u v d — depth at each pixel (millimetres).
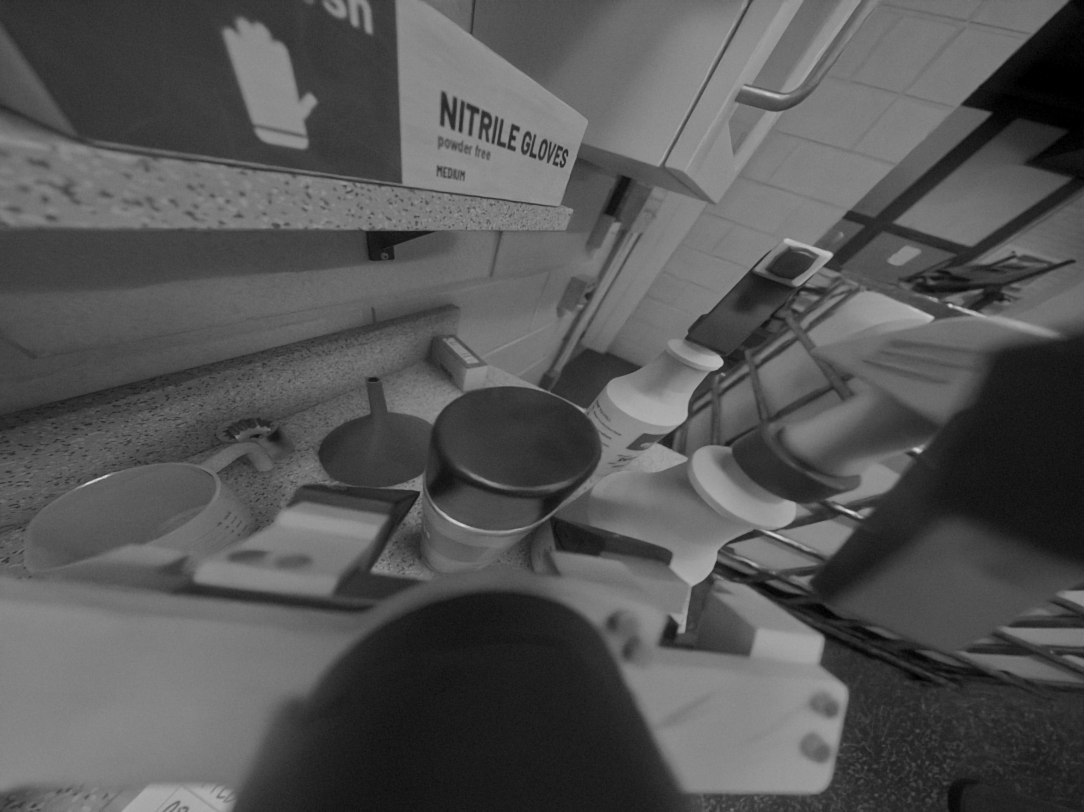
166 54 68
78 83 62
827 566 67
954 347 73
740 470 116
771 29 169
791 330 1126
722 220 1601
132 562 61
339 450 255
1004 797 774
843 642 1065
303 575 56
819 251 137
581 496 201
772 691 64
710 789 59
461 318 460
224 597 53
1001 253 3640
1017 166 3308
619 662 58
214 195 88
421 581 68
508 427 106
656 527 142
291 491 245
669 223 1655
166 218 84
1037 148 3191
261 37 76
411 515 255
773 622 75
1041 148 3182
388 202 130
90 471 197
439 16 101
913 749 880
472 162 149
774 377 1010
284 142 92
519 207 201
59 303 155
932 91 1107
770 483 104
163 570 62
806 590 873
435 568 215
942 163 3486
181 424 223
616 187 587
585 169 460
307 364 275
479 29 216
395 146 117
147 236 163
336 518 75
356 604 57
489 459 93
